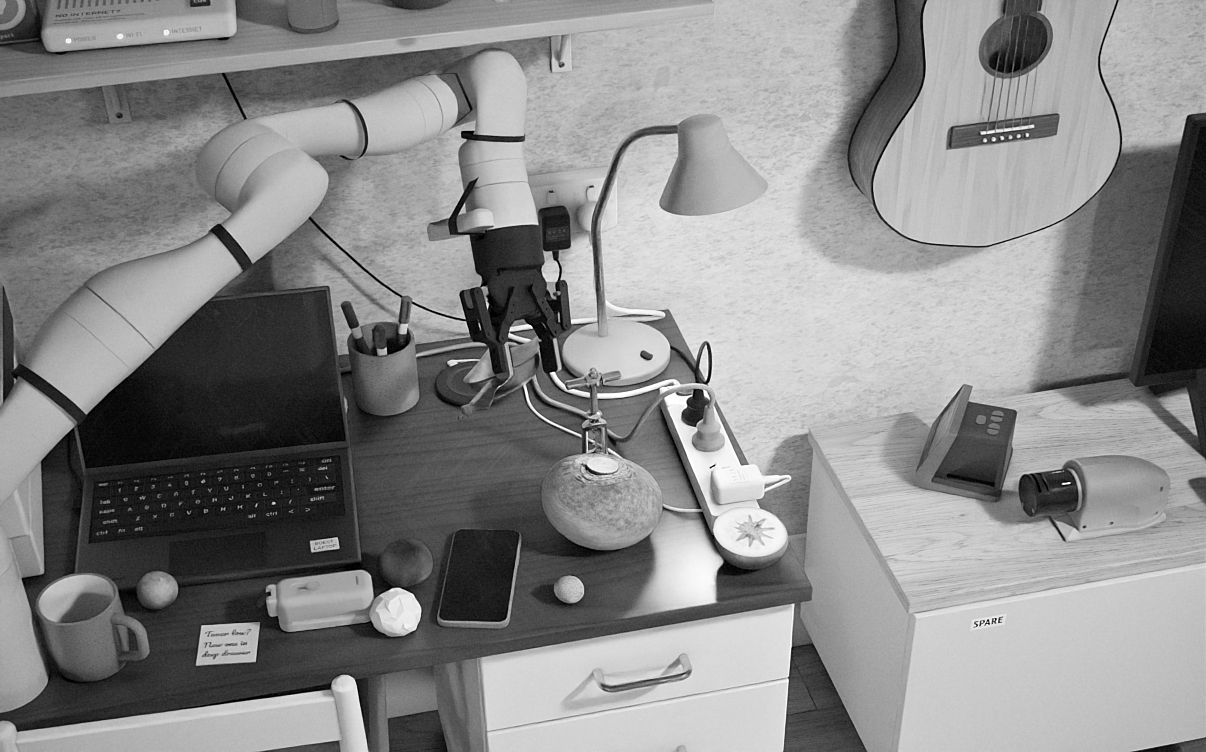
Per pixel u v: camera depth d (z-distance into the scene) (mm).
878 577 2342
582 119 2152
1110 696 2418
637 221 2264
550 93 2120
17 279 2112
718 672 1968
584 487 1884
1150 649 2373
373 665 1809
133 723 1675
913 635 2244
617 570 1915
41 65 1756
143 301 1621
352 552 1928
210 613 1871
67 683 1790
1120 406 2533
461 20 1827
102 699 1771
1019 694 2369
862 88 2217
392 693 2688
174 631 1849
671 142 2202
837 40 2165
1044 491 2261
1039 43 2216
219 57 1764
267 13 1850
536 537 1962
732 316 2395
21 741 1661
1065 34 2119
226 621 1860
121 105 2000
